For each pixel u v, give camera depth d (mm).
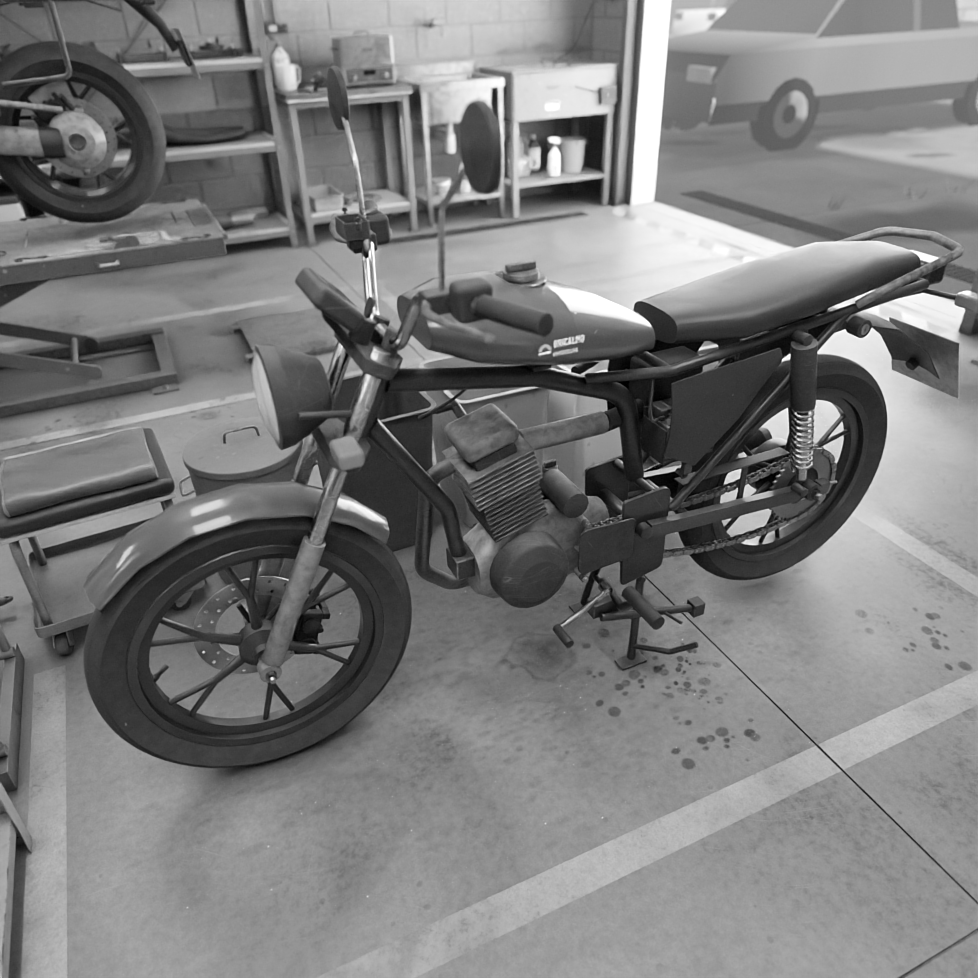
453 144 5379
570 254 4747
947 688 1780
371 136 5391
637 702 1771
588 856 1461
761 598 2057
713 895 1392
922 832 1483
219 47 4456
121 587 1284
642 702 1771
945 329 3576
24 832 1487
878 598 2044
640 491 1969
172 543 1288
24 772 1657
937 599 2034
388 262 4714
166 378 3276
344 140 5331
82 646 1977
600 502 1712
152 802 1586
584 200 5933
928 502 2409
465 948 1327
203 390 3248
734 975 1279
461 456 1532
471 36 5351
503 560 1579
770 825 1504
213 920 1380
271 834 1518
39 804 1590
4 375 3439
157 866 1469
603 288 4197
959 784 1569
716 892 1397
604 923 1356
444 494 1527
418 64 5294
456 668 1876
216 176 5110
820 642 1915
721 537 1921
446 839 1499
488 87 5059
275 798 1586
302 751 1683
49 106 2801
